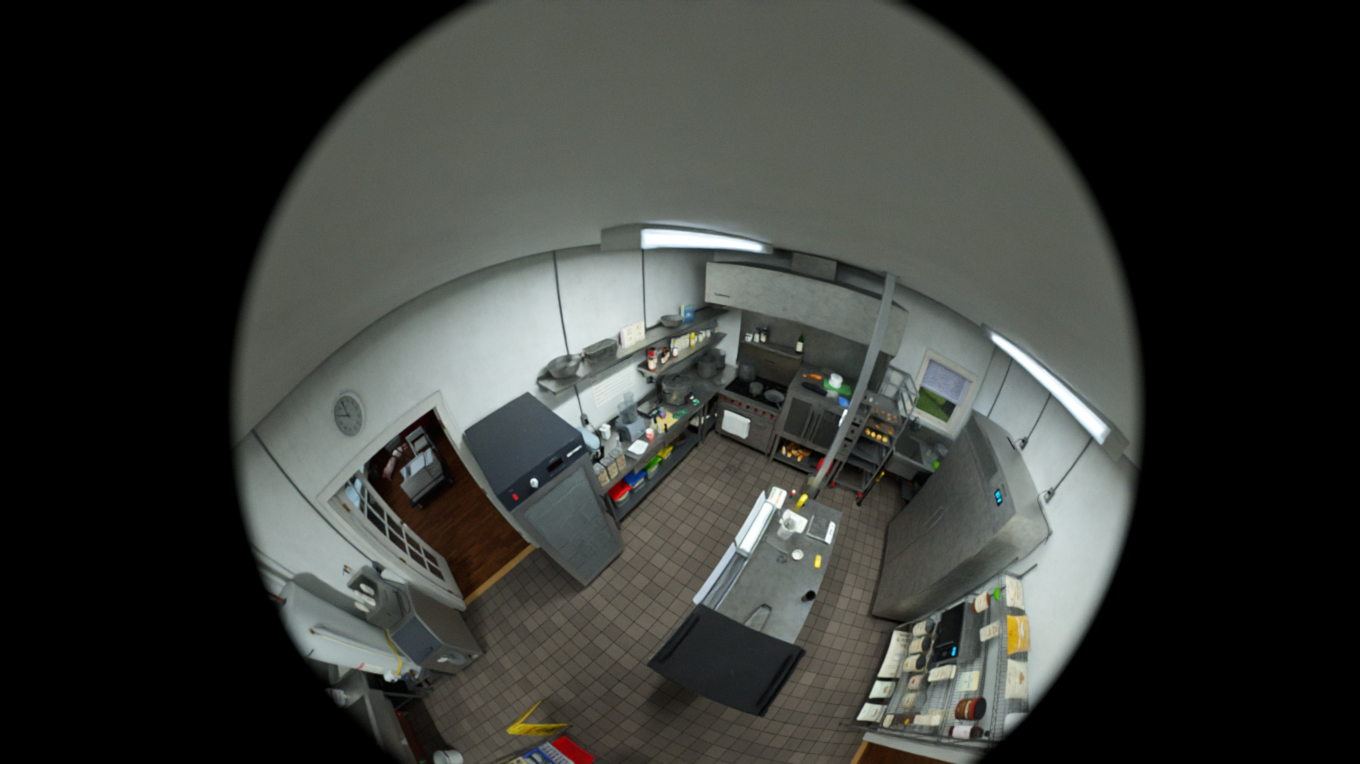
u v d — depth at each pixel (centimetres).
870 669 91.7
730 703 47.9
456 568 168.2
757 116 5.1
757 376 375.4
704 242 80.7
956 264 14.1
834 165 8.2
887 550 199.6
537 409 157.4
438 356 103.7
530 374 176.3
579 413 236.3
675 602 197.1
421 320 83.9
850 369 294.7
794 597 129.7
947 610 62.1
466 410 134.1
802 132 5.6
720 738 63.0
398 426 82.3
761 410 320.3
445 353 108.1
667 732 70.6
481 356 134.2
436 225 9.4
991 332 57.0
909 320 212.5
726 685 56.9
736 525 273.2
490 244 33.9
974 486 91.6
